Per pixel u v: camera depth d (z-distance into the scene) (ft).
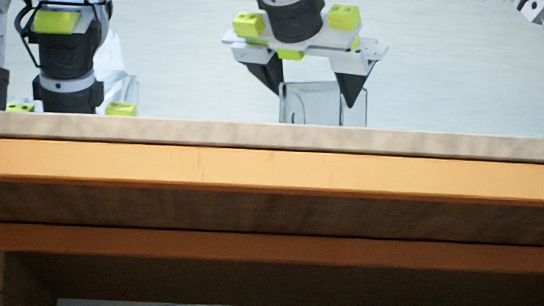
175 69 6.556
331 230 4.031
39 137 2.811
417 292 5.446
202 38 6.581
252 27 5.031
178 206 3.677
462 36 6.692
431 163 2.860
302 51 5.006
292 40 4.970
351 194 2.879
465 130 6.649
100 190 3.457
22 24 6.513
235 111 6.561
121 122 2.821
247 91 6.576
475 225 3.822
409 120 6.630
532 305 5.832
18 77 6.488
